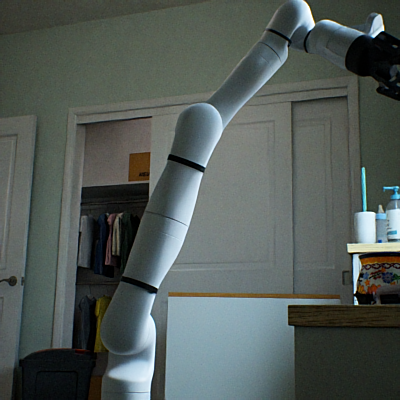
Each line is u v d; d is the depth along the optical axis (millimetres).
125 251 4384
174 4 4116
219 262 3698
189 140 1201
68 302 4012
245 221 3696
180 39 4082
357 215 2109
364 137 3550
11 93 4451
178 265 3785
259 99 3815
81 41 4342
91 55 4289
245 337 2718
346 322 635
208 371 2702
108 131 5085
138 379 1150
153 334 1211
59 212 4116
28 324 4020
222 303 2757
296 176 3691
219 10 4030
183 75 4019
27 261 4120
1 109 4451
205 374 2700
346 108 3673
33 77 4415
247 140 3797
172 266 3797
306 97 3718
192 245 3775
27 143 4166
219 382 2688
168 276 3783
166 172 1202
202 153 1205
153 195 1206
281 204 3642
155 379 3677
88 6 4163
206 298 2767
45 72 4389
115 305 1161
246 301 2750
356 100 3593
